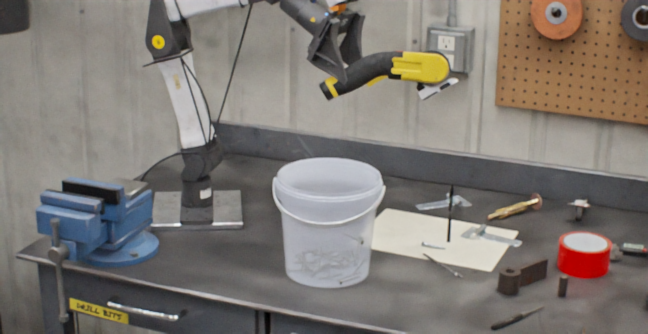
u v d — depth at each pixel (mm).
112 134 2759
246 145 2571
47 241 2066
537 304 1837
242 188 2369
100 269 1950
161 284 1896
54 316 2059
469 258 2023
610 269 1976
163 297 1932
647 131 2235
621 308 1820
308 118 2531
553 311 1811
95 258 1963
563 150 2321
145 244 2016
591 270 1931
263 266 1979
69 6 2686
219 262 1992
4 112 2877
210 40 2563
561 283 1854
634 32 2108
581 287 1902
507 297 1864
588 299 1855
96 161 2807
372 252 2047
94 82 2730
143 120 2709
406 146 2419
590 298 1859
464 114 2382
